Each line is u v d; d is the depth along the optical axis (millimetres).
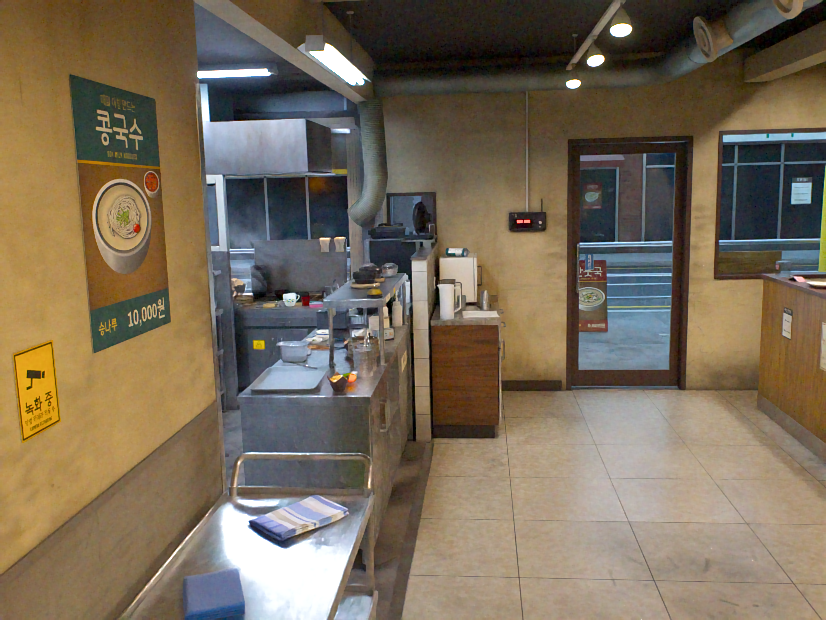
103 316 1718
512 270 6395
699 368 6383
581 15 4630
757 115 6027
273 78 5827
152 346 1977
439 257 6433
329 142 6662
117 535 1773
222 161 5876
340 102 6718
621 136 6145
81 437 1625
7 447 1373
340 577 1786
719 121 6060
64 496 1557
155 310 1990
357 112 6688
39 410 1470
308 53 3619
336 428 3411
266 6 3059
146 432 1936
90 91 1672
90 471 1660
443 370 5276
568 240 6309
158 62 2032
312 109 6749
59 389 1543
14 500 1392
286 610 1692
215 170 5892
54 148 1534
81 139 1632
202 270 2333
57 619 1522
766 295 5674
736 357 6341
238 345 6332
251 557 1940
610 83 5870
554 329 6442
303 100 6744
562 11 4508
